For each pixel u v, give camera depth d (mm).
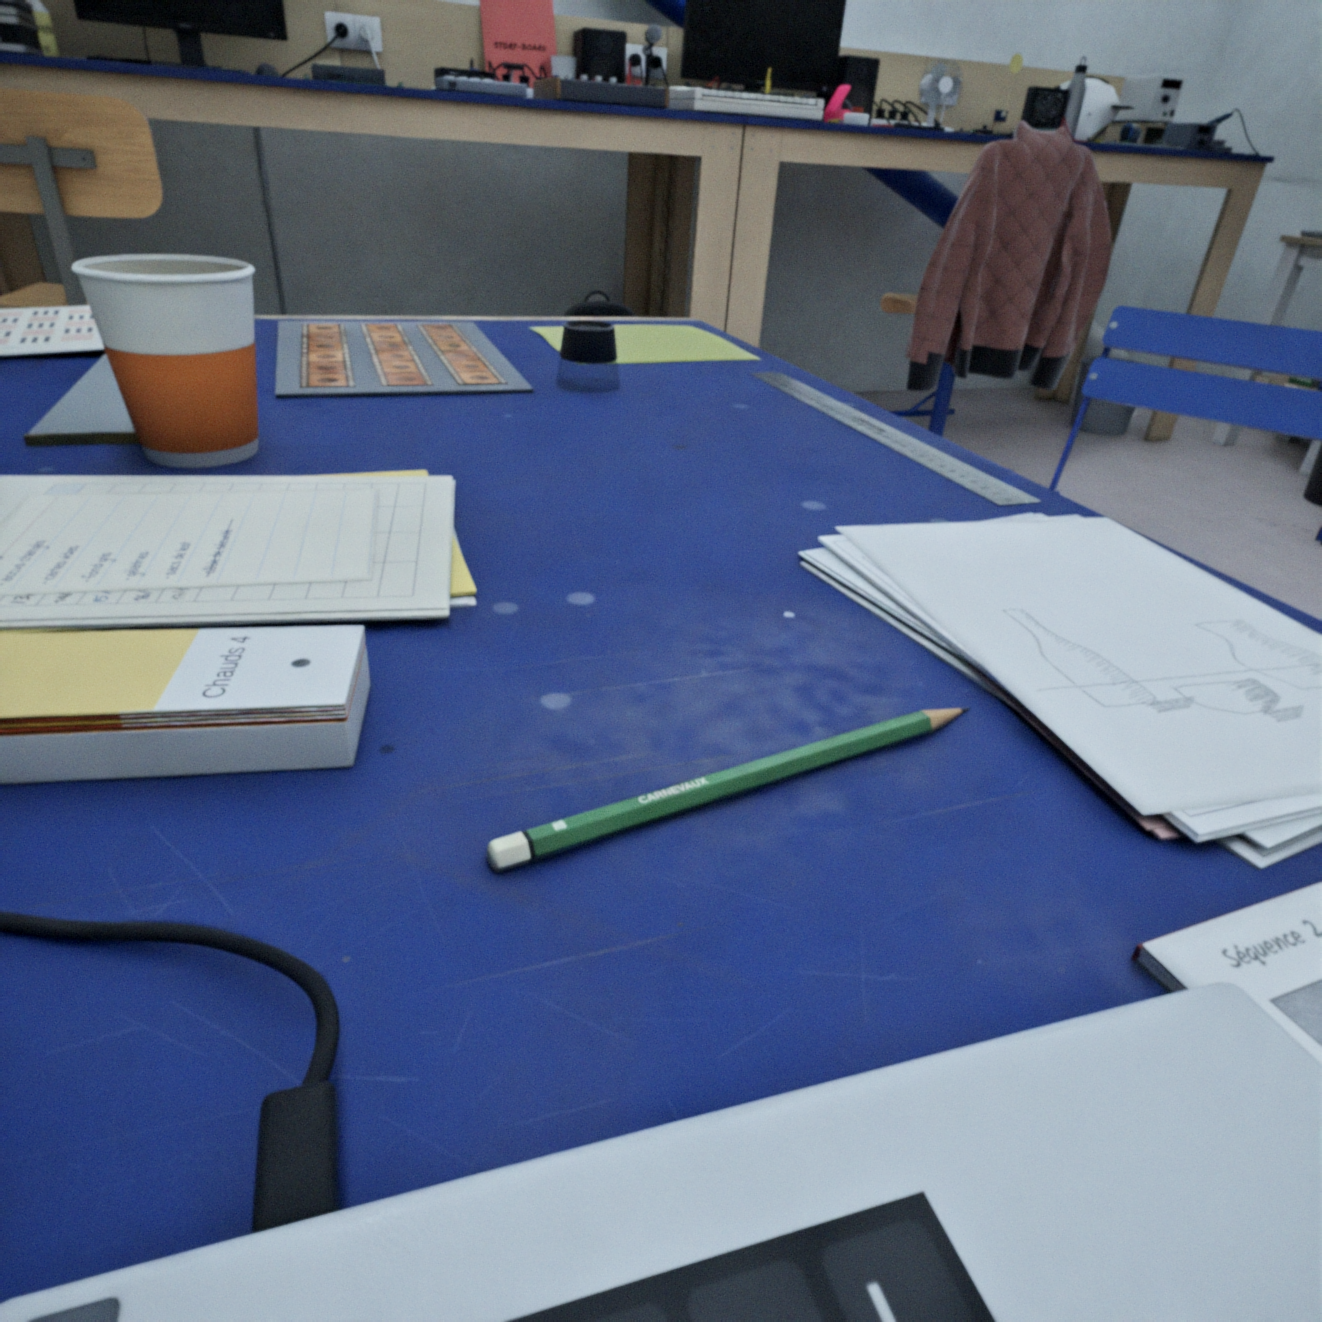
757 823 243
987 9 3467
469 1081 172
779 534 428
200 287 418
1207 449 3558
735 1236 132
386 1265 126
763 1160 142
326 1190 138
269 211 2998
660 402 635
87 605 314
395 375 642
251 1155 157
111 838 223
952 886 226
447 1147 160
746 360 780
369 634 320
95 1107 163
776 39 2897
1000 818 251
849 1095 153
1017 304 2481
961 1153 145
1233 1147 149
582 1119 166
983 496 493
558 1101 169
